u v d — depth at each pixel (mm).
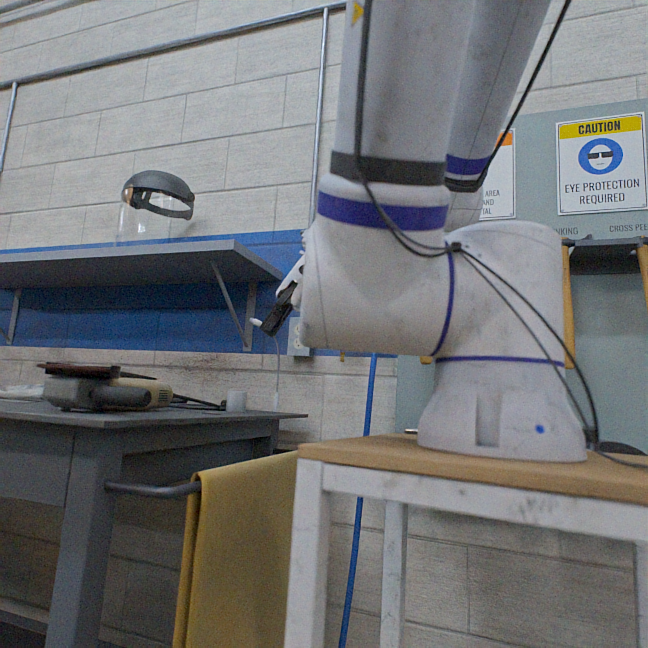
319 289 520
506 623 1068
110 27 1890
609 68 1209
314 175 1423
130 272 1436
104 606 1426
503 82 596
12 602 1545
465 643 1088
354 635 1172
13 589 1553
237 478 786
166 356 1513
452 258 541
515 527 1096
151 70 1768
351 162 483
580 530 383
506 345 525
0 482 710
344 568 1209
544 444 486
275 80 1563
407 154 472
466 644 1087
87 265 1384
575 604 1031
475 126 639
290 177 1476
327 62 1506
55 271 1485
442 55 441
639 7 1211
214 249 1160
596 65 1221
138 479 802
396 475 460
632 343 1065
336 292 521
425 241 510
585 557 1040
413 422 1197
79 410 770
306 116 1496
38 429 703
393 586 746
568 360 1028
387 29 431
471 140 654
